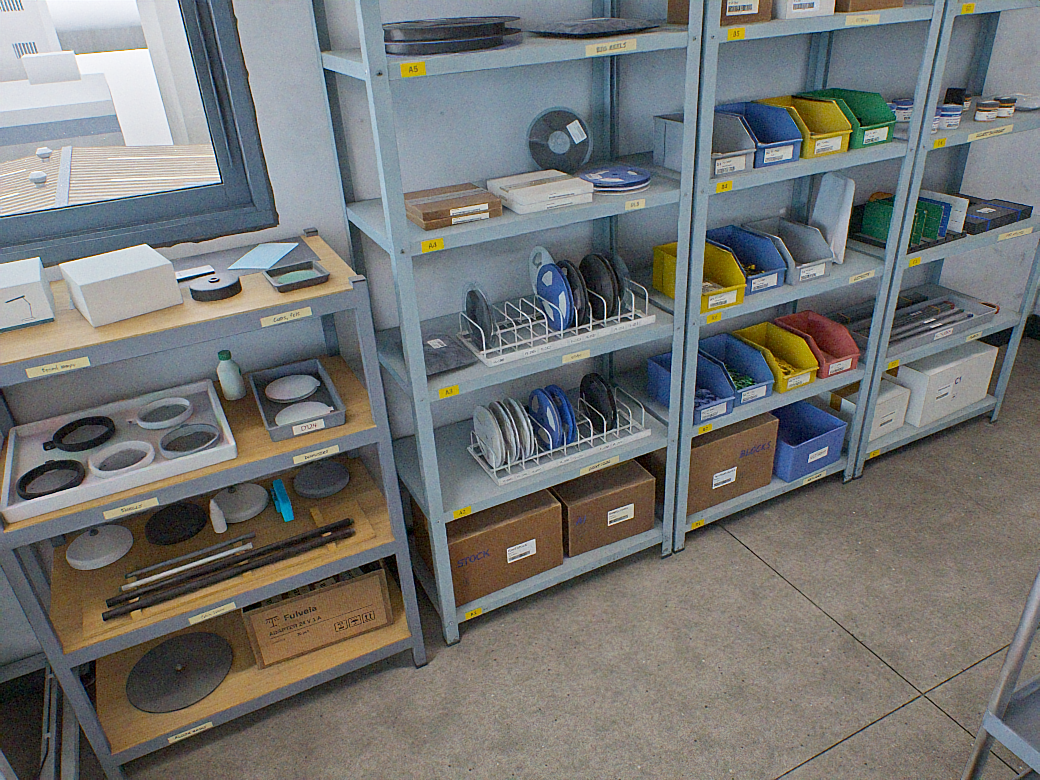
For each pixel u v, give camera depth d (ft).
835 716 6.297
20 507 4.838
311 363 6.432
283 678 6.405
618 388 8.292
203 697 6.257
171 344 4.781
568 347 6.442
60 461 5.274
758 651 6.924
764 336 8.580
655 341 8.629
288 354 6.744
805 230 7.661
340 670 6.552
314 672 6.443
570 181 6.039
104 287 4.740
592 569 7.641
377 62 4.723
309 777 6.069
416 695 6.703
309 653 6.628
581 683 6.721
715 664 6.823
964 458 9.333
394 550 6.267
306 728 6.467
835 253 7.773
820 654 6.858
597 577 7.868
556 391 7.052
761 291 7.269
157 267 4.897
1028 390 10.650
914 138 7.117
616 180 6.202
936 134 7.411
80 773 6.209
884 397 9.069
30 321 4.836
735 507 8.270
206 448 5.352
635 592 7.653
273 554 5.959
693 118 5.932
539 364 6.272
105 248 5.752
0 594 6.487
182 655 6.654
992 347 9.581
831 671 6.690
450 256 7.050
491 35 5.108
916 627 7.070
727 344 8.341
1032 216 8.798
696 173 6.192
